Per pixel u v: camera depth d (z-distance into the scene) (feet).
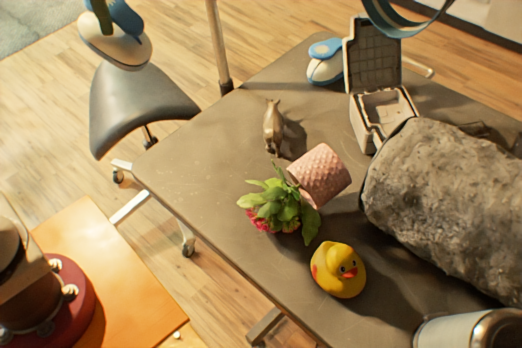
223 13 8.726
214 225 2.853
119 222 5.656
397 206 2.296
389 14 2.283
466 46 7.565
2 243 1.976
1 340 2.306
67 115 7.365
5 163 6.842
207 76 7.656
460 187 2.138
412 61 3.669
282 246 2.724
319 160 2.601
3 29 8.966
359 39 3.112
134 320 2.501
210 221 2.873
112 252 2.771
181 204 2.970
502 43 7.423
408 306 2.444
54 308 2.387
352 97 3.122
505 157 2.209
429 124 2.357
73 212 2.976
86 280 2.521
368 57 3.168
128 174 6.513
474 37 7.686
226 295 5.291
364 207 2.519
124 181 6.442
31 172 6.690
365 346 2.339
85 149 6.878
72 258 2.769
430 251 2.274
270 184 2.827
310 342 4.891
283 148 3.185
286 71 3.671
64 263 2.576
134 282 2.638
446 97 3.350
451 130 2.342
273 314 4.776
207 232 2.826
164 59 8.028
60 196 6.375
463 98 3.329
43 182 6.556
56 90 7.765
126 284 2.635
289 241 2.741
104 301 2.583
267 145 3.118
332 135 3.220
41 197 6.393
